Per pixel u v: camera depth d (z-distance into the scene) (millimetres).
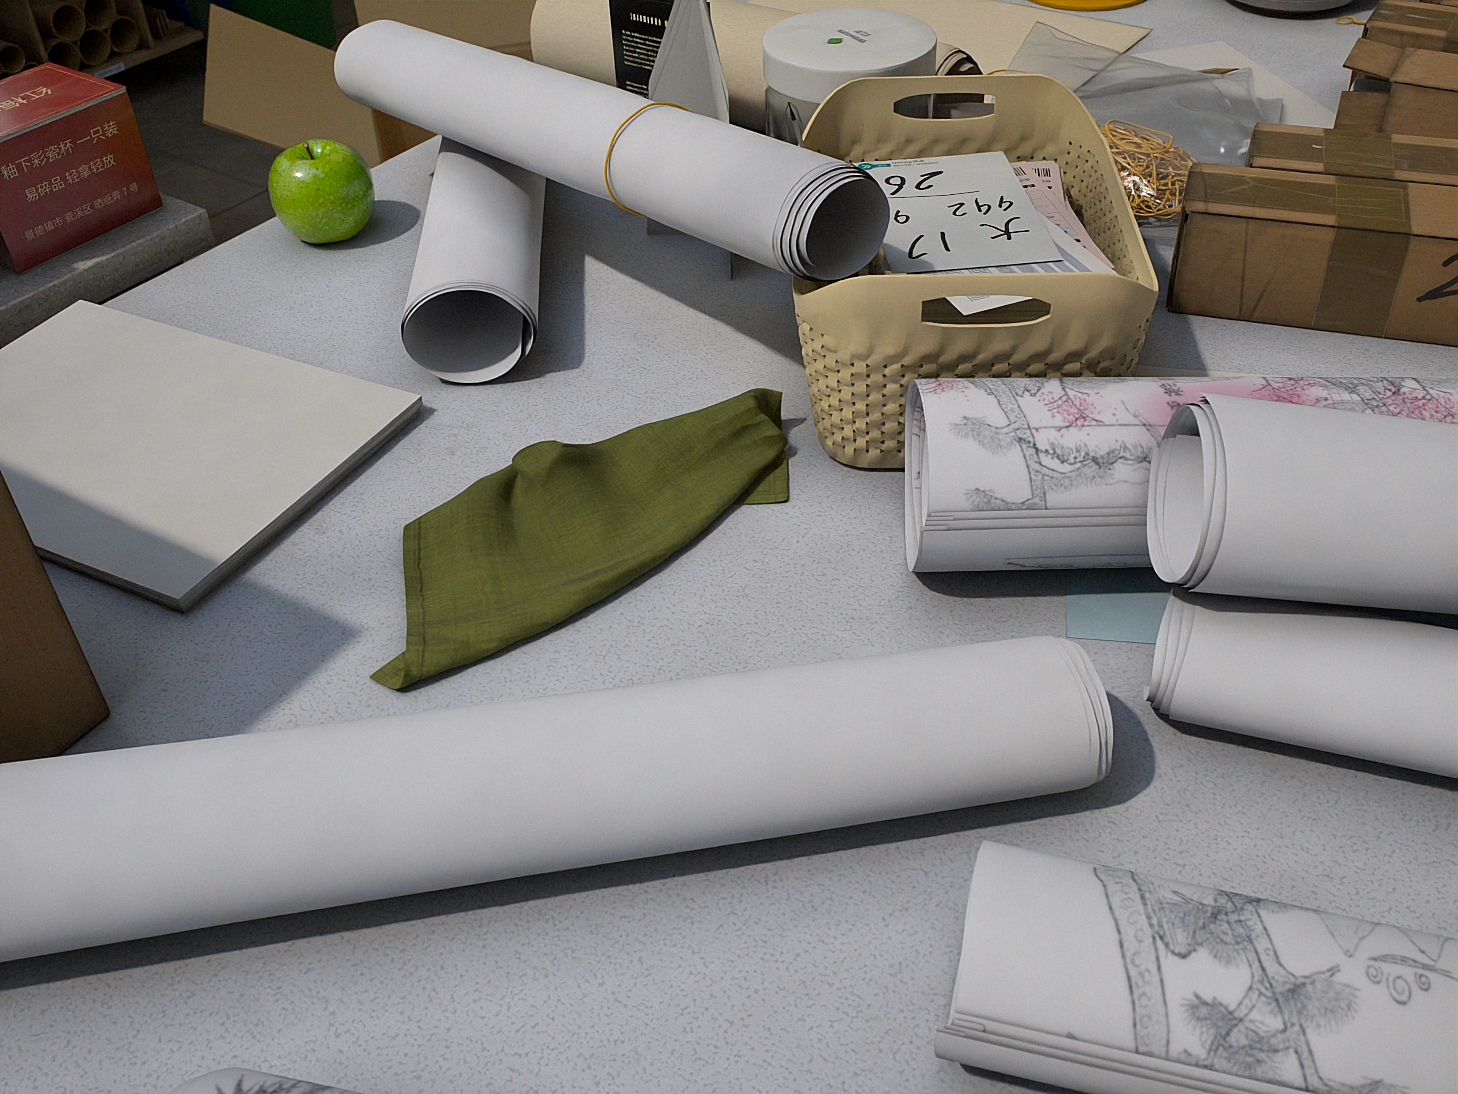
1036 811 634
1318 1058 471
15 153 985
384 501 829
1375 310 912
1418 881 597
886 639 723
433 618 738
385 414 875
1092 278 728
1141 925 501
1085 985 492
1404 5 1177
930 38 977
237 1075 476
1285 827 622
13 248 1008
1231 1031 479
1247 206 911
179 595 751
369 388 899
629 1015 563
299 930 600
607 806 578
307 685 714
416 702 702
